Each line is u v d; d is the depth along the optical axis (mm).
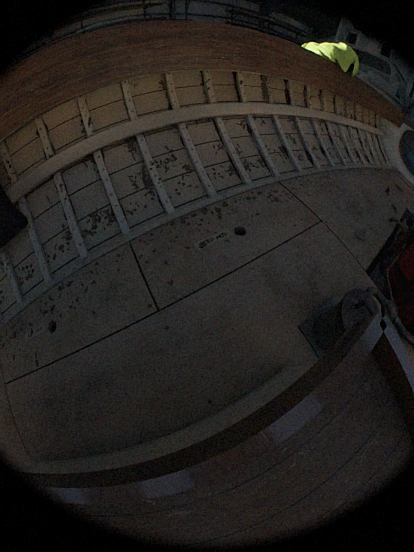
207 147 574
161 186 520
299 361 325
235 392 301
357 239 488
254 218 513
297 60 331
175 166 548
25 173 339
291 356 332
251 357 335
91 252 479
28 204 379
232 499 70
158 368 323
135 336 353
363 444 81
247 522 51
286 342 347
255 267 435
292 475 80
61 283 406
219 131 566
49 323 352
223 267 435
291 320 370
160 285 411
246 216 516
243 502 67
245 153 623
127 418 265
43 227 419
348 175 700
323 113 651
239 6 2103
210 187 565
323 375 109
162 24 167
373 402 104
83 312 372
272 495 69
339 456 81
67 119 337
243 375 317
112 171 480
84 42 129
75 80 199
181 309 385
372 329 116
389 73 1406
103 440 230
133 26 147
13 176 306
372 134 855
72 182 435
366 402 106
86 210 470
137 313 378
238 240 473
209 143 574
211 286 411
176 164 548
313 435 100
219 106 503
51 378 283
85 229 472
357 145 838
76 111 338
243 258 447
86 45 139
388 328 114
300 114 619
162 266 435
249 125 596
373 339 112
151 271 429
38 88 154
